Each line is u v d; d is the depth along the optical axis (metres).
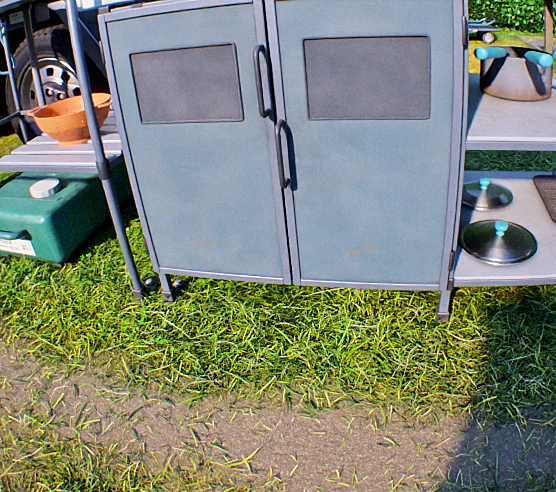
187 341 0.901
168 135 0.829
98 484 0.553
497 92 0.915
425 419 0.660
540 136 0.696
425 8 0.642
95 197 1.303
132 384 0.784
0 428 0.627
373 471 0.577
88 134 1.046
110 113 1.286
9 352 0.844
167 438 0.663
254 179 0.826
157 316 0.961
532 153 1.617
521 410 0.625
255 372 0.811
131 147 0.860
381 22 0.667
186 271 0.953
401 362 0.789
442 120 0.706
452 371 0.753
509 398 0.660
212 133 0.807
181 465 0.609
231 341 0.896
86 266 1.176
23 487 0.515
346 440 0.642
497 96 0.918
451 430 0.626
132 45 0.772
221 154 0.820
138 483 0.567
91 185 1.288
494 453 0.556
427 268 0.824
